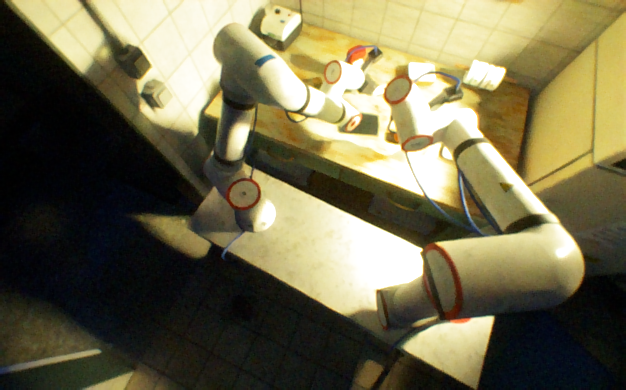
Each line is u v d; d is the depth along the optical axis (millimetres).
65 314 1615
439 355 876
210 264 1733
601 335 1576
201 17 996
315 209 1074
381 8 1172
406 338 895
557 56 1058
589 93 865
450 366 864
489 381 1219
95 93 759
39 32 591
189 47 997
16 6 543
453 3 1048
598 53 900
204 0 979
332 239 1026
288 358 1528
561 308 1633
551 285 365
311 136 1104
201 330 1583
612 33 872
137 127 919
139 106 896
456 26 1113
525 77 1174
